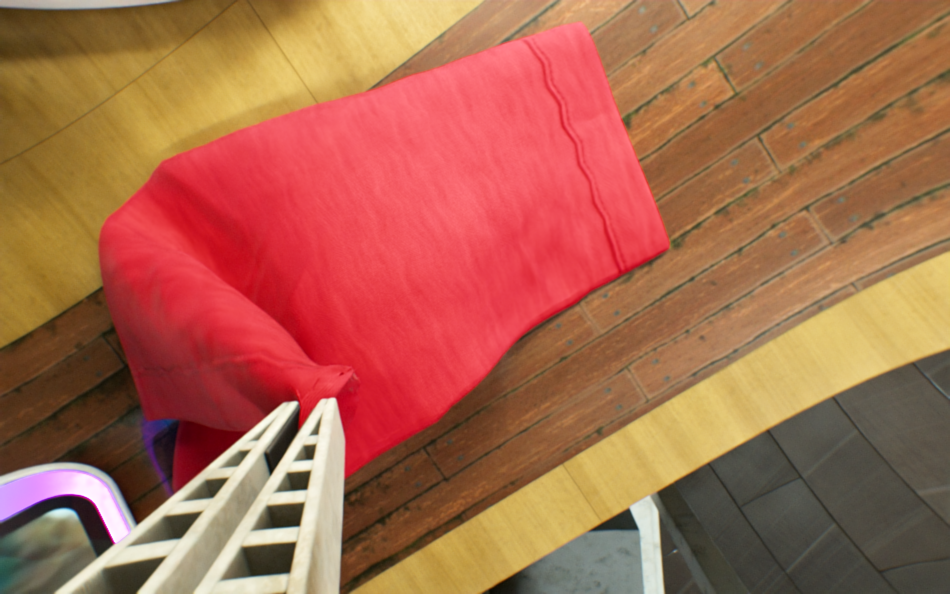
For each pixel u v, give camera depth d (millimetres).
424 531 257
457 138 208
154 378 217
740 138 224
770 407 236
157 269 198
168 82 242
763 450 1096
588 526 250
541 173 217
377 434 214
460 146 208
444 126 208
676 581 1146
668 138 226
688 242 231
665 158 227
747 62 220
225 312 170
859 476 1087
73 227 254
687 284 233
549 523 252
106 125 247
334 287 201
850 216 224
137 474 266
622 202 226
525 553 254
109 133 248
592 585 898
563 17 224
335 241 203
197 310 176
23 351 263
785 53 219
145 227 233
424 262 199
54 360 262
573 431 245
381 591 263
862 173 222
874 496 1089
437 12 229
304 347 208
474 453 250
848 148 221
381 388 206
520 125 214
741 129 223
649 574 993
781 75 220
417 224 200
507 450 249
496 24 227
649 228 227
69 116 248
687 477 1117
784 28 218
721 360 235
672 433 242
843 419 1076
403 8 230
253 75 239
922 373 1056
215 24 238
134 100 245
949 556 1092
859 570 1110
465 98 209
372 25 232
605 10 222
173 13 239
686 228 230
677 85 223
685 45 221
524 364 243
